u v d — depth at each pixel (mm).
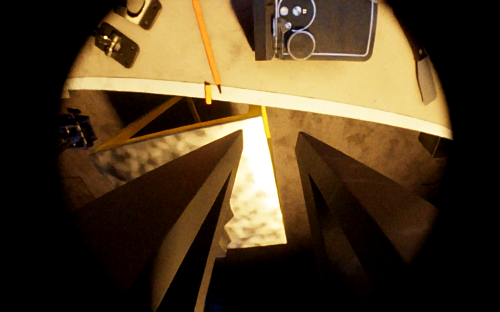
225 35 254
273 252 2236
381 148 1370
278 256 2294
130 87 296
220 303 3252
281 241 581
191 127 391
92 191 1736
